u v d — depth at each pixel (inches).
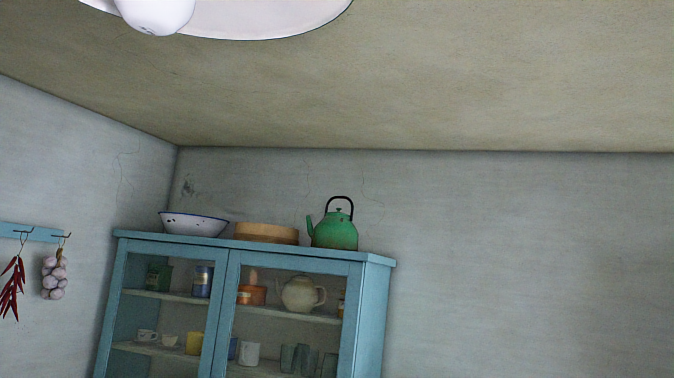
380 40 49.16
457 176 83.70
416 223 84.72
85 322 87.43
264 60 57.05
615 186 75.23
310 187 92.94
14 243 75.87
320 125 79.18
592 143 72.90
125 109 83.15
